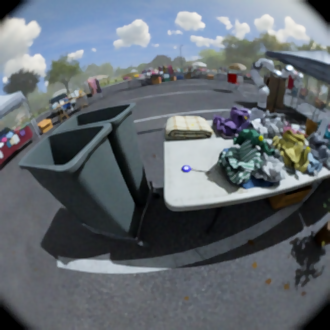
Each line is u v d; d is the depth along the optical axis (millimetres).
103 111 709
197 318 394
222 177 532
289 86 3437
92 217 551
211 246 798
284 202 815
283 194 765
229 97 4028
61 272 614
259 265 581
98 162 408
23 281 369
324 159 400
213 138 777
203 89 5363
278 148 550
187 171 578
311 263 356
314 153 474
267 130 731
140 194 890
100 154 417
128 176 737
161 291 584
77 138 523
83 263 722
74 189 366
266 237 728
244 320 284
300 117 2716
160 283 631
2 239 628
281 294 319
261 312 282
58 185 374
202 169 584
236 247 746
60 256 731
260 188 453
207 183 519
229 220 930
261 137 416
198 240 852
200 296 524
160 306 495
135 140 736
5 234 710
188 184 528
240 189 470
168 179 561
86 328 266
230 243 782
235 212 973
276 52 2131
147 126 2455
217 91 4947
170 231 940
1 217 908
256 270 560
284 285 364
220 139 762
